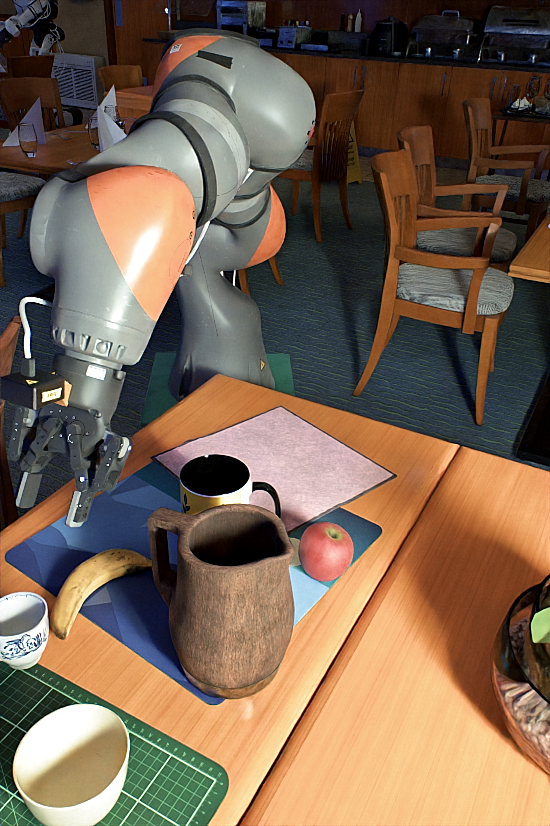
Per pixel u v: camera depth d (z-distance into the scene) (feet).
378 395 9.637
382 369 10.310
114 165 2.592
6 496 4.793
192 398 4.158
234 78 3.092
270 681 2.446
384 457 3.696
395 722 2.359
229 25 24.752
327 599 2.819
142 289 2.297
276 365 5.565
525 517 3.309
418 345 11.057
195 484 2.978
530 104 15.536
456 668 2.555
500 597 2.863
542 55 21.465
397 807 2.117
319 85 23.108
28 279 12.910
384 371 10.257
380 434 3.887
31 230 2.306
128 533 3.103
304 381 9.912
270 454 3.669
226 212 3.967
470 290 8.221
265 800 2.126
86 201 2.239
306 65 23.032
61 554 2.977
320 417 4.021
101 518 3.184
